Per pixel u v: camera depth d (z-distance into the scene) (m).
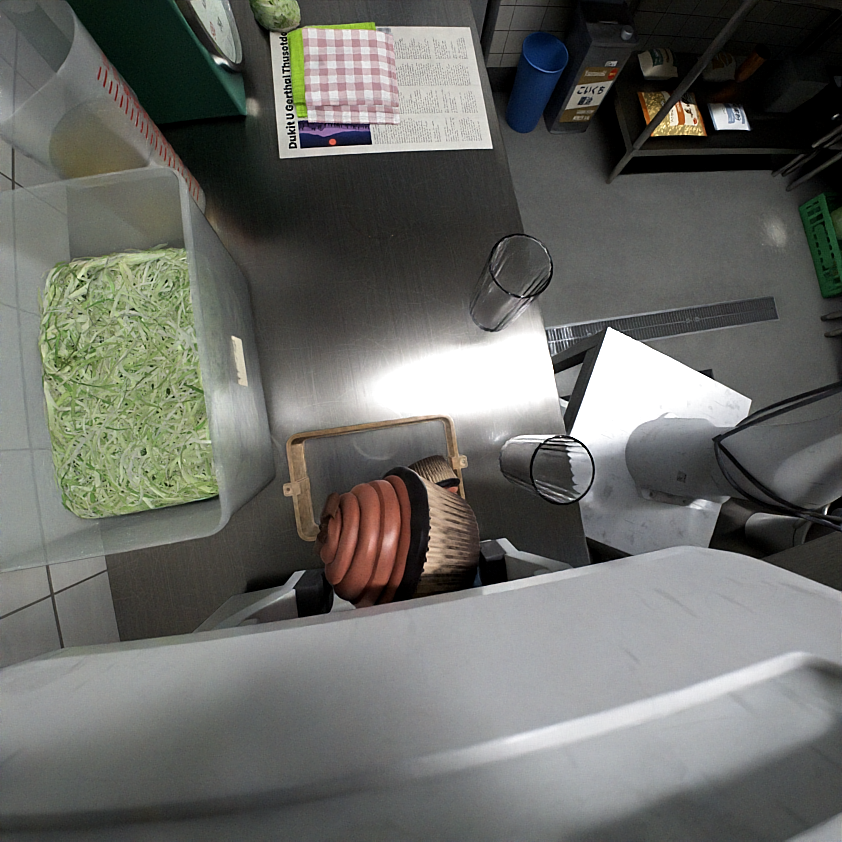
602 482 0.509
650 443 0.476
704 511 0.526
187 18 0.241
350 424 0.323
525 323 0.350
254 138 0.331
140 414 0.239
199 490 0.247
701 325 1.347
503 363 0.344
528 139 1.308
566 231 1.297
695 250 1.360
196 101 0.304
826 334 1.404
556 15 1.052
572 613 0.056
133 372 0.237
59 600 0.244
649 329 1.309
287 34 0.335
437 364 0.337
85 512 0.233
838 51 1.266
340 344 0.327
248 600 0.271
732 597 0.053
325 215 0.334
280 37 0.341
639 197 1.347
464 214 0.351
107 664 0.054
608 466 0.512
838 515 1.228
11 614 0.209
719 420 0.540
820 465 0.275
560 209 1.301
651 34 1.150
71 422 0.231
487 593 0.067
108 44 0.241
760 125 1.236
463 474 0.332
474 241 0.350
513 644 0.051
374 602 0.092
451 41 0.364
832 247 1.347
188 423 0.239
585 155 1.332
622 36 0.994
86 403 0.234
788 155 1.465
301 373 0.321
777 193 1.438
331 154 0.338
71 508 0.235
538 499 0.339
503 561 0.104
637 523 0.511
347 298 0.331
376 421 0.326
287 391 0.319
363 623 0.061
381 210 0.341
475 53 0.367
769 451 0.312
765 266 1.399
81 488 0.227
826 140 1.218
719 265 1.370
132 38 0.242
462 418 0.336
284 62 0.340
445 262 0.345
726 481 0.360
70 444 0.227
